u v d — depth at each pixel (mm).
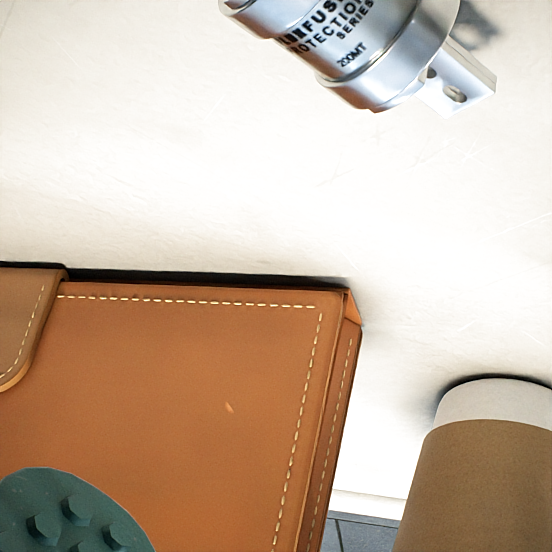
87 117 244
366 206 254
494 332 294
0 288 307
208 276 298
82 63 227
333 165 242
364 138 232
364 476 410
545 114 213
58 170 265
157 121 240
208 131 240
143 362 285
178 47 217
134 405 279
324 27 166
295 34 168
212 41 213
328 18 165
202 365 280
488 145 225
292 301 283
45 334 298
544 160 226
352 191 250
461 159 231
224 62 218
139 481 268
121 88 232
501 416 305
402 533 304
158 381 281
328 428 285
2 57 230
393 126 226
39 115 247
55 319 300
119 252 296
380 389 340
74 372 289
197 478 264
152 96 233
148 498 265
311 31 167
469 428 305
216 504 260
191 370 280
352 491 436
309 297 282
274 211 263
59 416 283
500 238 254
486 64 204
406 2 167
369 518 2686
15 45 226
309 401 268
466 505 290
